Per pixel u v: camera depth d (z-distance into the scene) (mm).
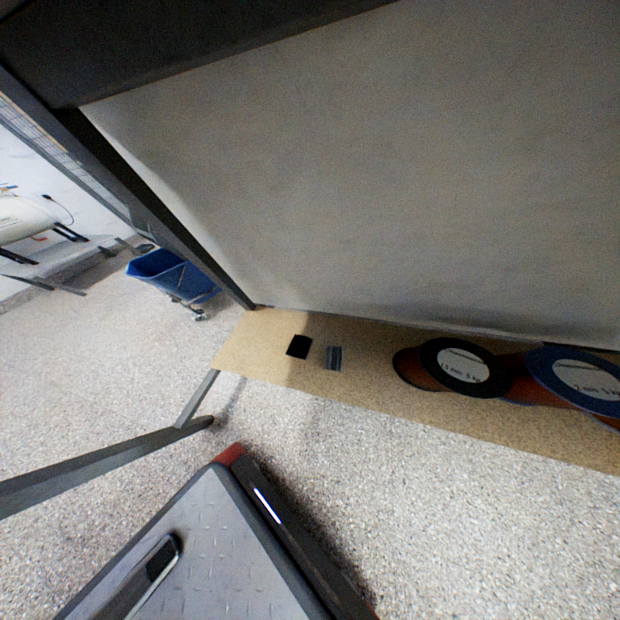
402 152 186
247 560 294
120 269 1484
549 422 362
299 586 272
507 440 351
